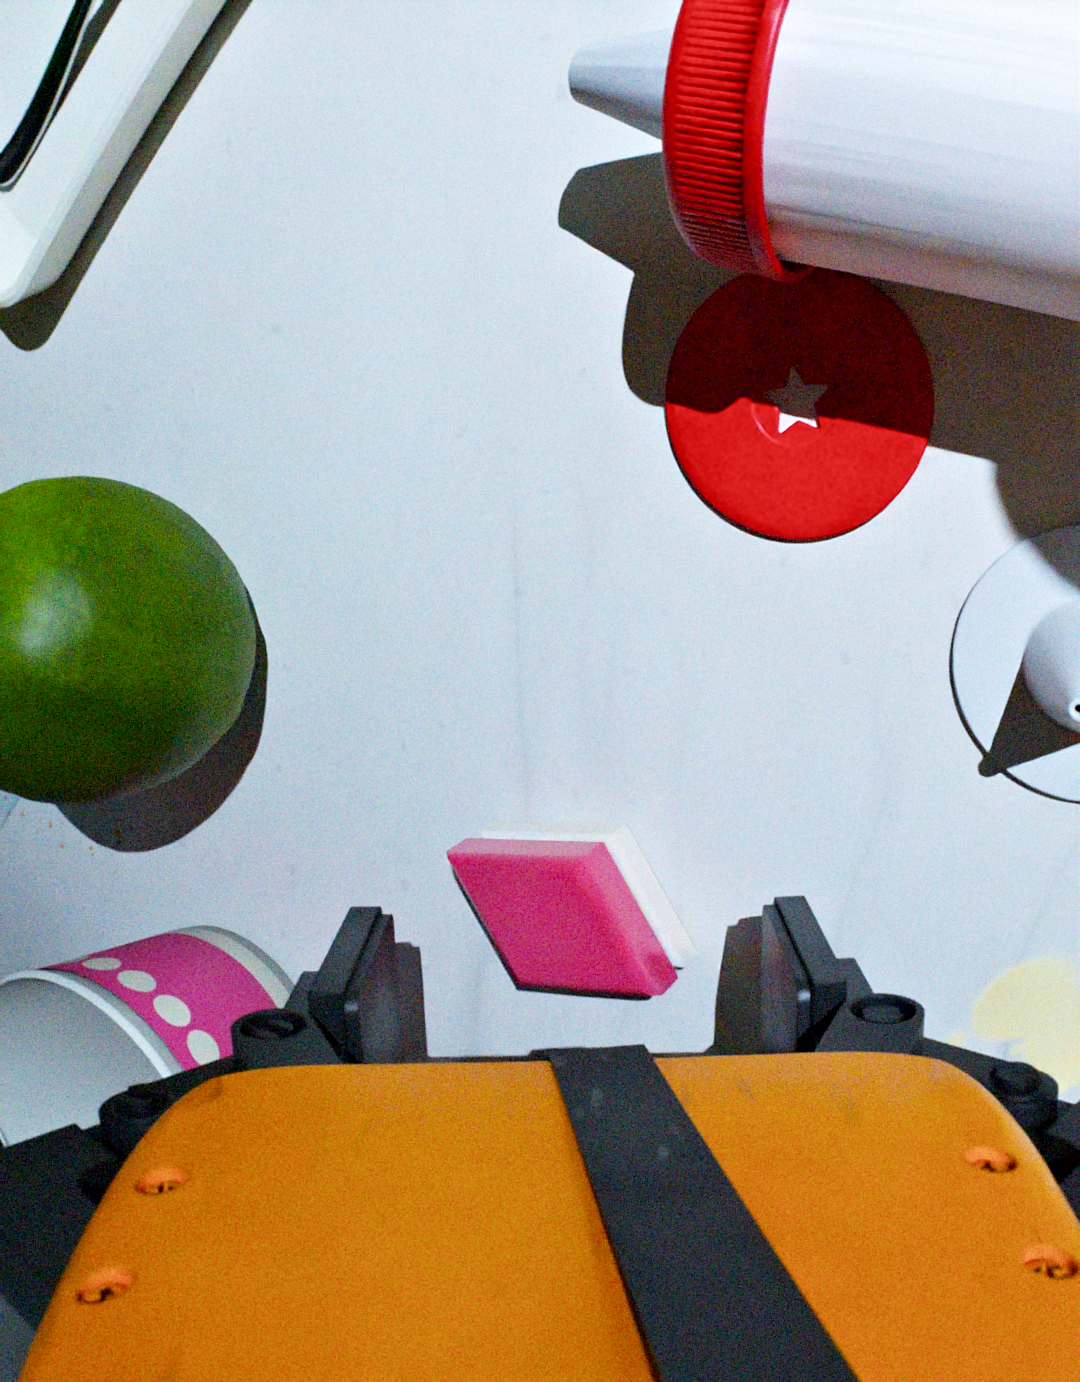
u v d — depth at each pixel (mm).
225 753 302
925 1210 109
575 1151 120
